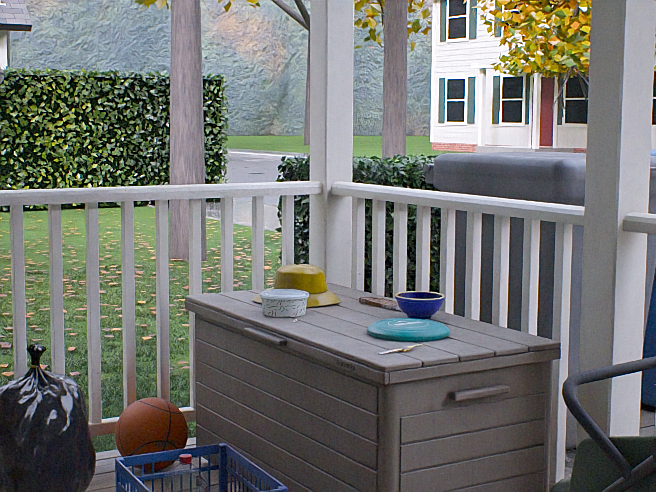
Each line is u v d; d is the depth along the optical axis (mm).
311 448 3008
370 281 4362
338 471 2891
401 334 2937
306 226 4473
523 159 3637
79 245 9637
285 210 3966
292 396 3084
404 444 2724
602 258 2825
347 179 4035
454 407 2796
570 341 3675
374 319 3248
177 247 8775
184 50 8646
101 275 7968
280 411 3151
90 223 3584
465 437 2820
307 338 2970
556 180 3503
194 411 3847
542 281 3626
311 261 4105
